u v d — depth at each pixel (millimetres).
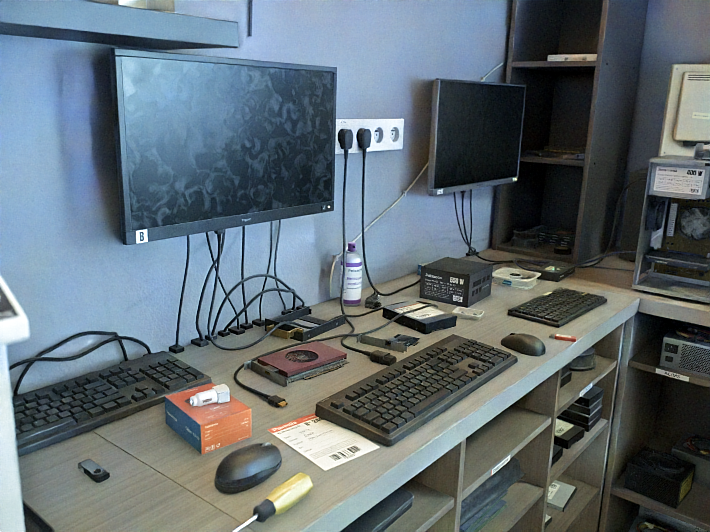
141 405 1081
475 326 1540
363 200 1654
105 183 1167
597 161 2133
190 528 796
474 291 1695
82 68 1099
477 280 1700
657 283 1913
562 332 1517
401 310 1556
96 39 1022
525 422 1527
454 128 1856
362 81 1662
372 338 1396
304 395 1157
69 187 1118
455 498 1221
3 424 524
